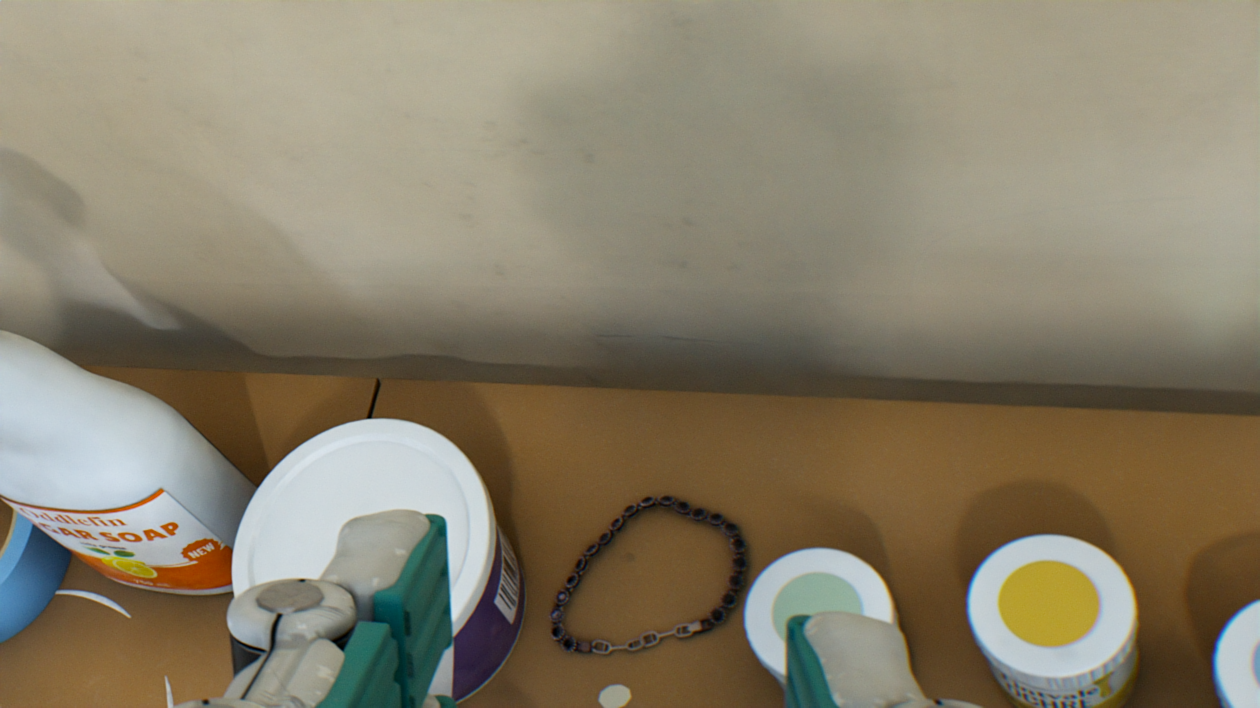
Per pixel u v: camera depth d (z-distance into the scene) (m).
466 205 0.689
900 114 0.558
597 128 0.615
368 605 0.201
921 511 0.652
